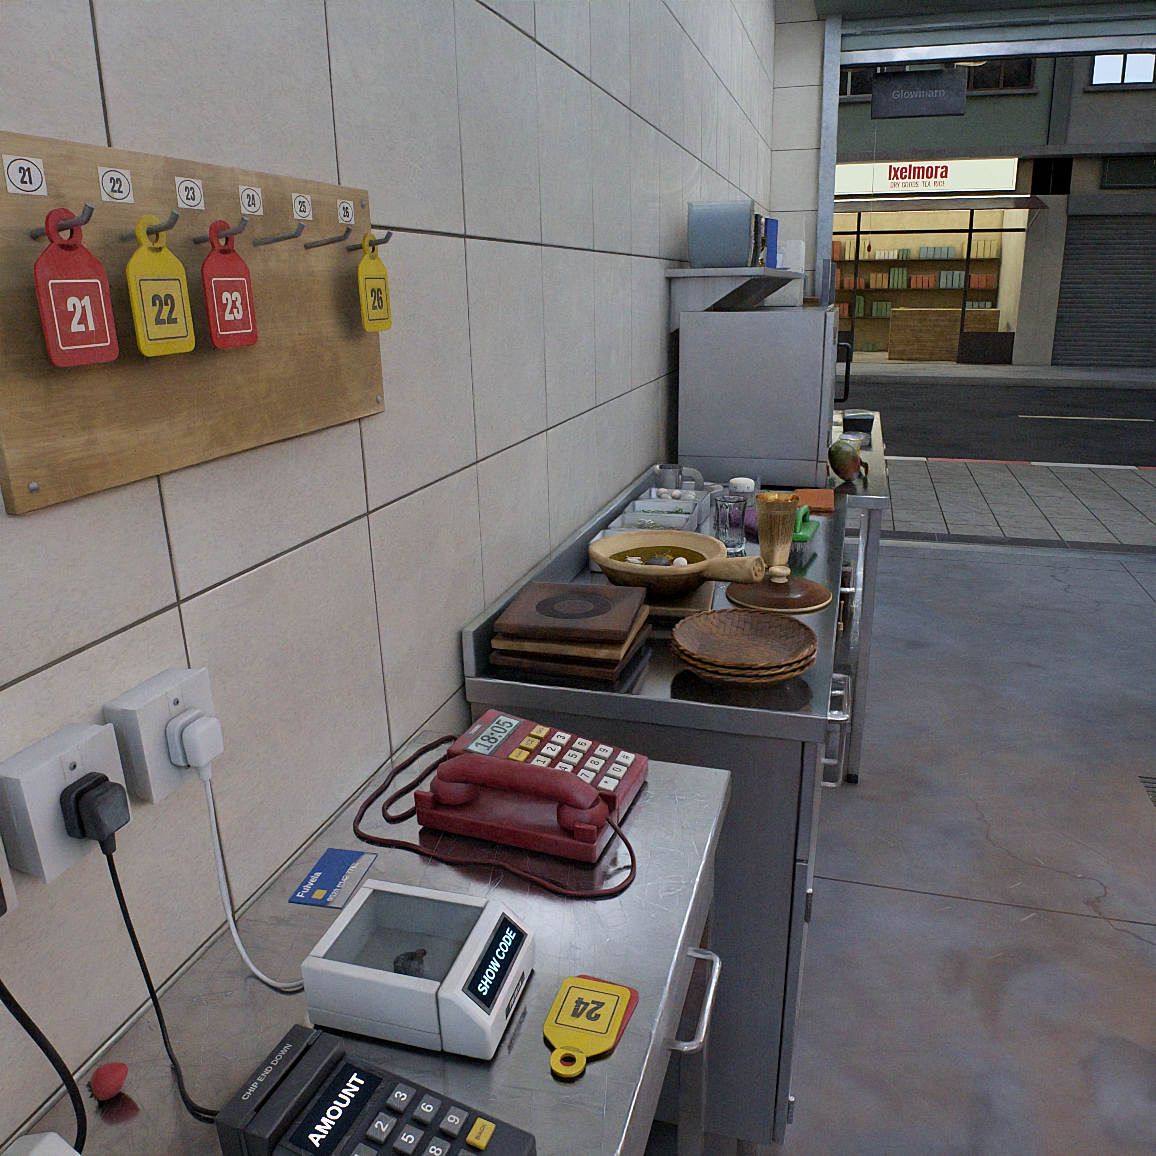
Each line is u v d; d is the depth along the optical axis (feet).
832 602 4.972
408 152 3.328
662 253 7.580
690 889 2.734
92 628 2.073
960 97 14.388
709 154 9.429
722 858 4.052
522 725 3.439
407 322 3.432
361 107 2.996
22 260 1.772
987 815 7.981
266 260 2.525
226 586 2.533
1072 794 8.257
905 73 14.516
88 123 1.942
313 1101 1.822
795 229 15.404
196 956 2.501
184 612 2.374
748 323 7.633
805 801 3.868
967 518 18.041
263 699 2.734
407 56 3.260
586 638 4.037
